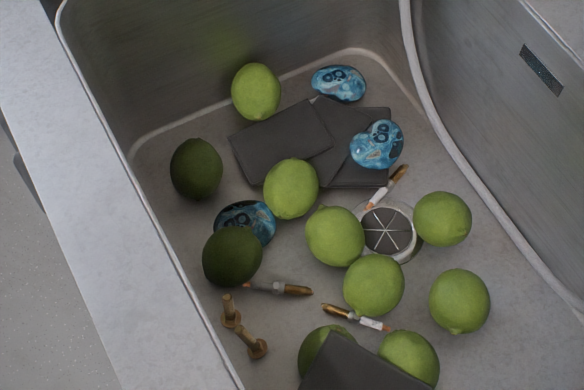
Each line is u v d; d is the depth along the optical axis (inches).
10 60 25.07
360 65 37.57
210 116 35.94
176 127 35.60
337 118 34.80
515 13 27.10
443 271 31.99
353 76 36.02
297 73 37.26
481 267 32.09
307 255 32.31
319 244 30.47
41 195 22.48
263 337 30.47
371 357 27.33
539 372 29.83
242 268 29.91
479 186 33.59
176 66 32.68
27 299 58.21
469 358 30.09
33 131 23.64
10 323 57.22
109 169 22.96
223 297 28.97
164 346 20.18
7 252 60.20
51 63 25.02
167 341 20.25
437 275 31.89
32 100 24.25
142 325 20.47
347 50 37.94
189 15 30.64
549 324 30.83
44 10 26.27
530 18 26.48
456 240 31.03
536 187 30.30
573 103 26.25
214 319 30.83
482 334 30.60
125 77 31.59
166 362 19.96
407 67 35.86
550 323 30.86
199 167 31.73
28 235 60.98
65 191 22.56
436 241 31.02
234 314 30.12
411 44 34.08
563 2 26.57
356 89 35.71
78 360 55.82
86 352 56.14
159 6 29.43
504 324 30.82
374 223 33.10
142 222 22.05
